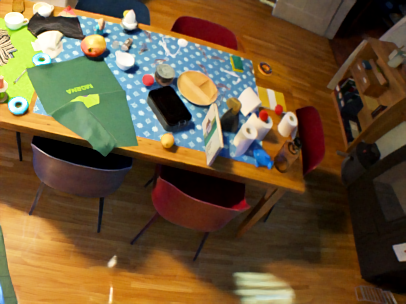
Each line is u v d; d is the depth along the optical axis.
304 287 2.149
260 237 2.422
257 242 2.404
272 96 2.113
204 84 2.145
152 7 3.703
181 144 1.957
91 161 2.284
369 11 4.043
